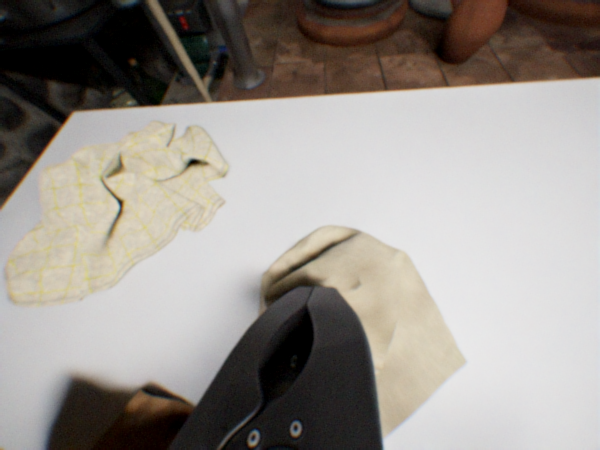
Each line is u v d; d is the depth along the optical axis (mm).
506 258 215
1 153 909
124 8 1069
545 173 254
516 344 183
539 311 192
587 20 607
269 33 757
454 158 274
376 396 62
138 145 267
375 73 603
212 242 250
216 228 258
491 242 223
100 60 763
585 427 158
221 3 451
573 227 223
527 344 182
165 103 945
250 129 330
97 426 182
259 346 85
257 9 852
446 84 565
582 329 184
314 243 227
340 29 646
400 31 691
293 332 105
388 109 325
